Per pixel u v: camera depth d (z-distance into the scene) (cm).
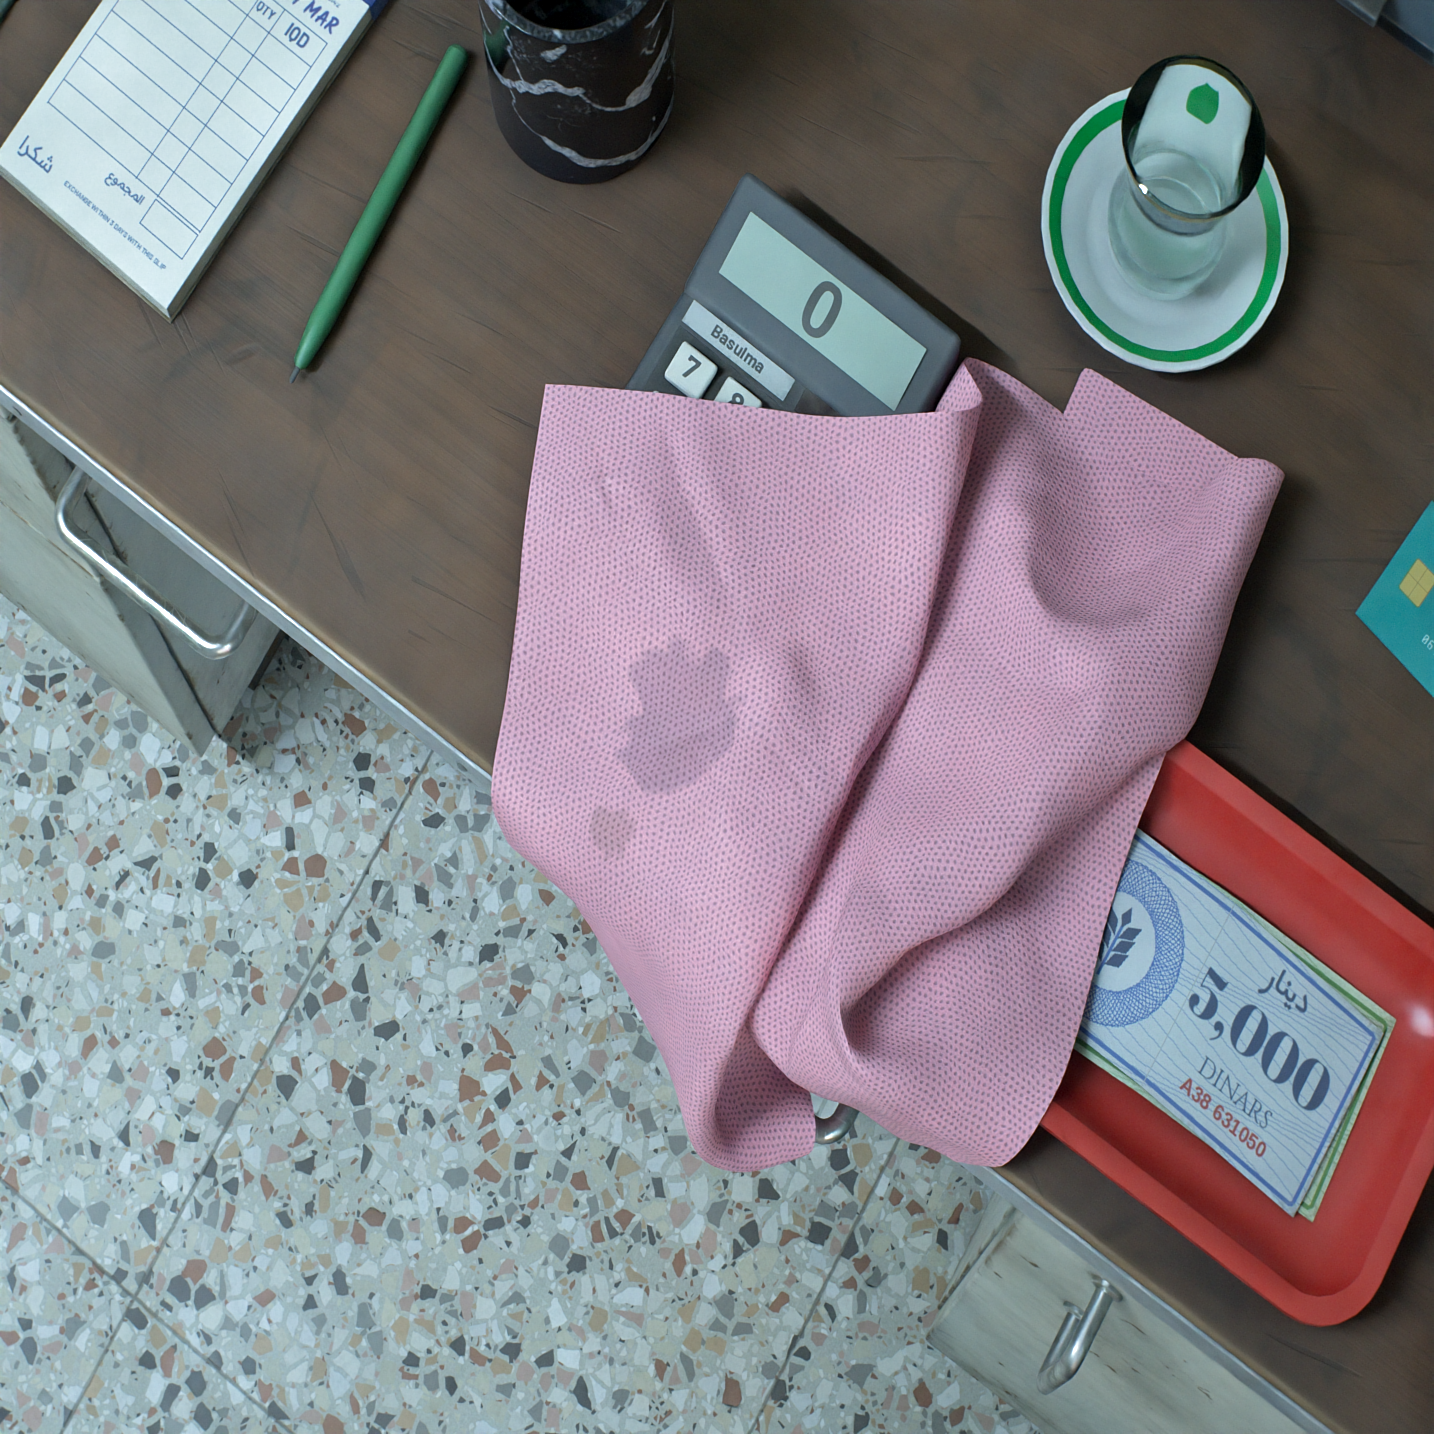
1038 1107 95.9
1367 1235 95.2
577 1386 172.4
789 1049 99.2
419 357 105.5
